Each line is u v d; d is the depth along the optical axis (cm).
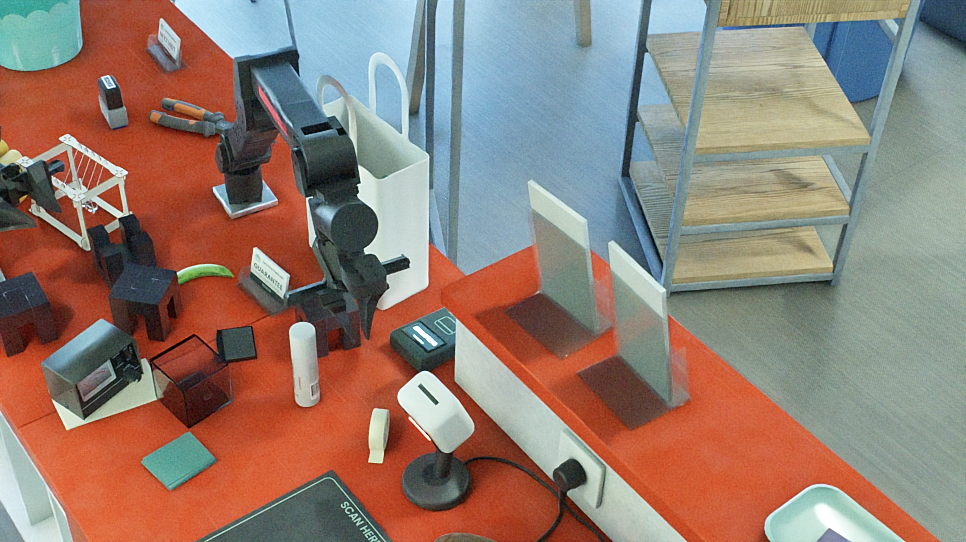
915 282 347.3
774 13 285.6
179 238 212.0
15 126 232.7
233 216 215.5
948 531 286.8
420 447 181.3
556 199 159.0
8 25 238.0
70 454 178.1
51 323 191.7
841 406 313.2
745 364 322.5
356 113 200.8
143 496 173.3
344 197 161.3
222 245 211.1
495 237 354.6
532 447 178.8
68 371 179.3
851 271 349.6
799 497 151.4
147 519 170.6
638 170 368.4
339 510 172.4
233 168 208.1
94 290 202.2
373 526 170.7
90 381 181.9
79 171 223.9
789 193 332.0
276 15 434.5
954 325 335.6
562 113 398.8
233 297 202.2
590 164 380.4
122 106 231.0
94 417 183.0
